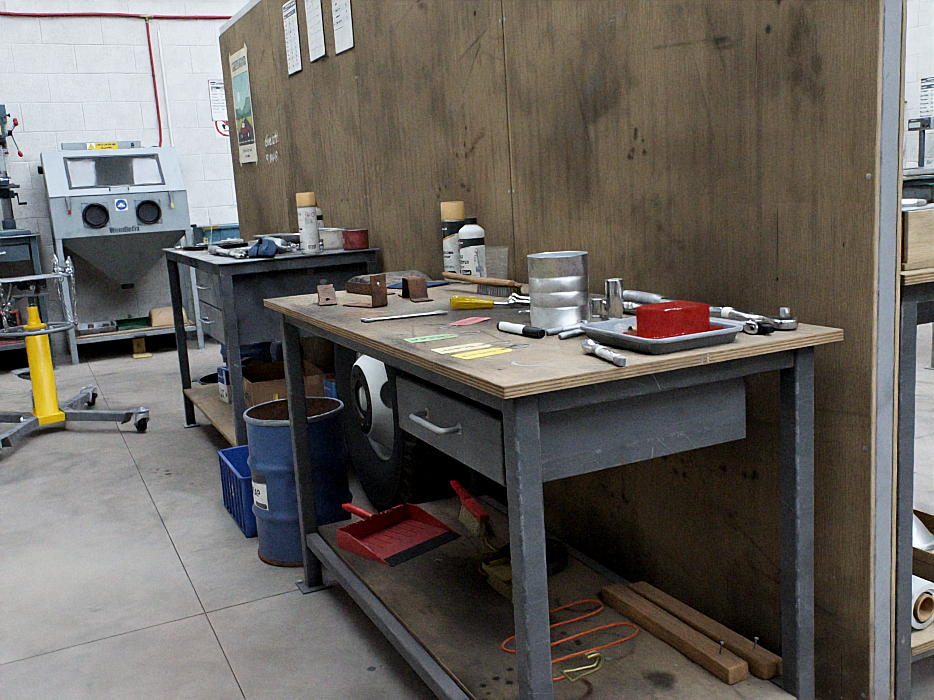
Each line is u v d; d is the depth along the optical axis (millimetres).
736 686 1655
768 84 1617
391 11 3080
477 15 2543
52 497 3501
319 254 3334
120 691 2083
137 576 2711
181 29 6964
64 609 2524
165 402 5016
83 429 4529
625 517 2204
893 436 1539
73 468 3868
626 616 1937
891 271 1486
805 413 1528
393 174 3256
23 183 6644
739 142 1698
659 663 1746
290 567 2701
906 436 1596
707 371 1434
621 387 1367
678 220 1883
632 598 1945
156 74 6930
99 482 3650
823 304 1569
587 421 1404
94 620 2445
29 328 4383
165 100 6961
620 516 2223
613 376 1315
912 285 1554
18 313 6431
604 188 2103
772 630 1792
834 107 1496
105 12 6731
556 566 2160
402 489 2801
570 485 2420
